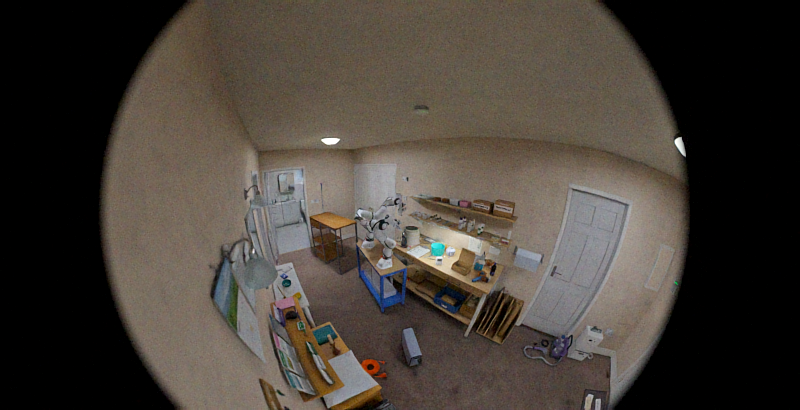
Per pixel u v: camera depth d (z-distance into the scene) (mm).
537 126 920
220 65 211
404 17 247
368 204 4050
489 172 1842
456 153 2140
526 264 1439
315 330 1265
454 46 356
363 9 209
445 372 1210
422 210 2790
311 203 3775
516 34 204
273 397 183
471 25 236
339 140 2610
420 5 195
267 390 187
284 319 866
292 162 3245
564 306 1172
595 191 861
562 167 1144
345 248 4061
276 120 1068
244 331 289
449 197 2357
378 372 1246
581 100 329
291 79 523
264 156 2774
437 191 2500
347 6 190
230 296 307
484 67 440
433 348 1558
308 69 478
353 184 4454
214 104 286
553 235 1316
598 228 886
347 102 943
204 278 213
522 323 1628
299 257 3447
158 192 82
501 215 1631
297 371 484
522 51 266
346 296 2454
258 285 458
